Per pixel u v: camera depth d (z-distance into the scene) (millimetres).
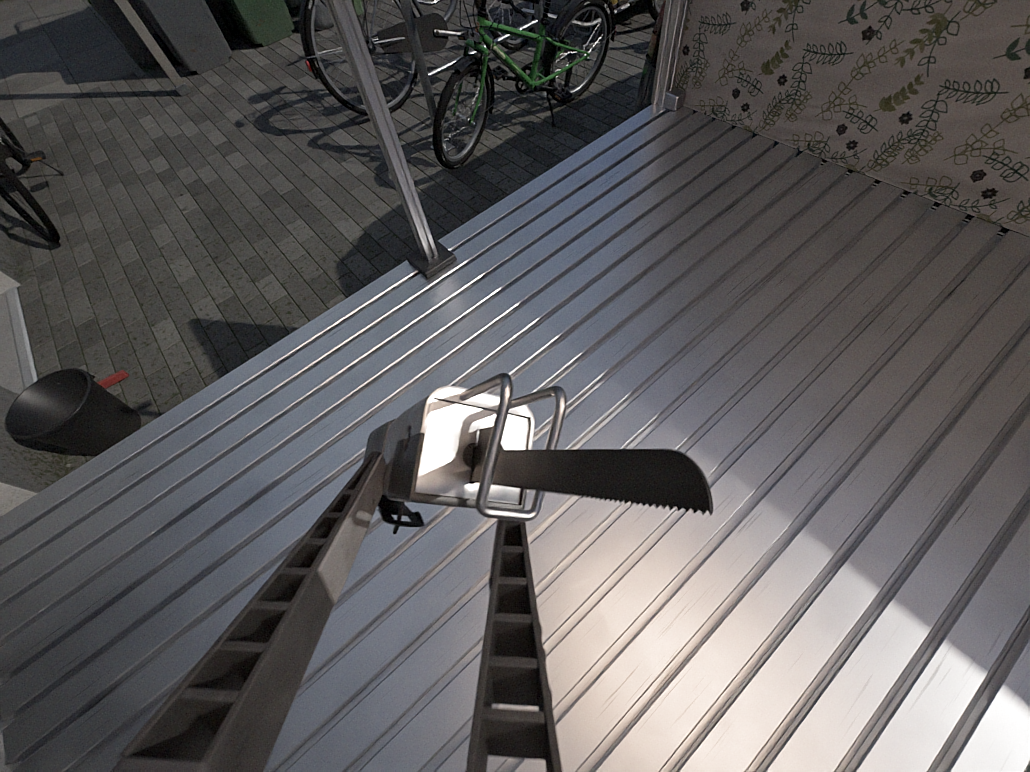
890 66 593
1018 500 428
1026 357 503
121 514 531
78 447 1581
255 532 503
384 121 513
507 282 659
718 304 592
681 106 844
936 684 364
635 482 65
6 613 484
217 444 568
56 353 2020
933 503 435
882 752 347
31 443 1623
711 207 693
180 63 3645
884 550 419
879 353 527
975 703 365
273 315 1984
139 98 3374
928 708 357
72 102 3476
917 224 641
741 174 725
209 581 477
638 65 2774
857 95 638
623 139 823
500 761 370
